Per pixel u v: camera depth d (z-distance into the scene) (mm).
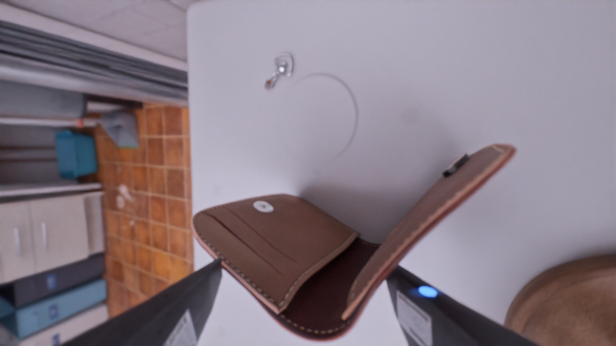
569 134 140
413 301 93
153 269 1867
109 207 2091
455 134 165
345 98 197
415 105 175
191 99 279
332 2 196
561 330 142
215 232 133
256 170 245
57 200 1869
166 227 1750
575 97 138
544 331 145
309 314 112
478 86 157
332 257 145
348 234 180
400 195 184
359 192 198
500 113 153
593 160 136
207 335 300
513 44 148
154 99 418
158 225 1792
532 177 149
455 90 163
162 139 1688
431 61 168
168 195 1709
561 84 140
